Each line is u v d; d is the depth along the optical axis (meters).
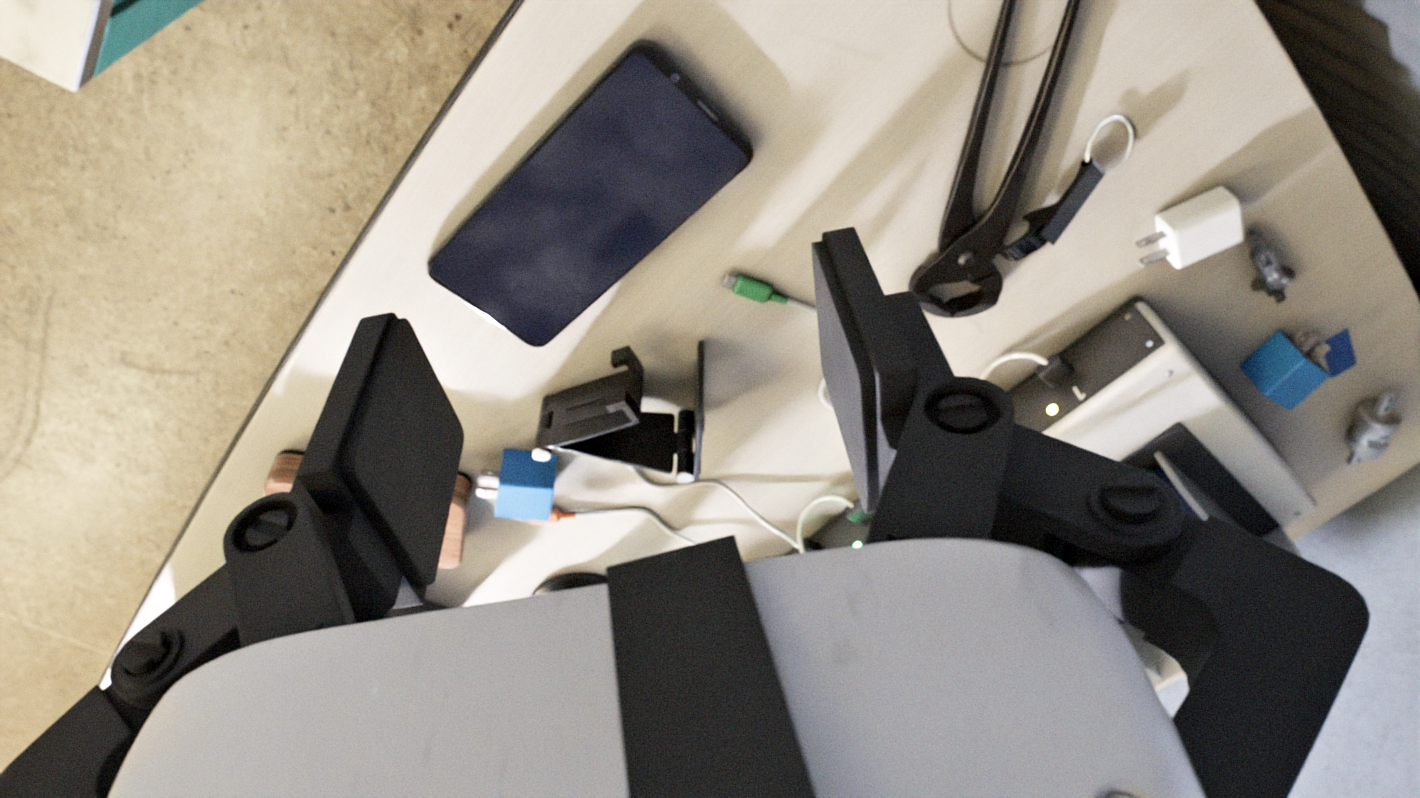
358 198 1.324
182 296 1.417
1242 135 0.390
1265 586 0.083
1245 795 0.068
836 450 0.520
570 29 0.338
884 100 0.369
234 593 0.096
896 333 0.108
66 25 0.293
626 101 0.352
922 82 0.364
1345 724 0.558
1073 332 0.468
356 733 0.070
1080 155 0.393
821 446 0.516
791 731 0.061
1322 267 0.448
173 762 0.071
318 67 1.177
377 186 1.313
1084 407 0.442
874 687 0.066
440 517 0.136
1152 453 0.464
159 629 0.100
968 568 0.075
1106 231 0.424
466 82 0.350
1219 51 0.360
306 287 1.428
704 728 0.063
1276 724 0.072
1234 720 0.073
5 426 1.581
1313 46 0.472
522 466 0.488
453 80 1.210
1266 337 0.482
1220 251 0.437
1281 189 0.412
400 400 0.129
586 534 0.557
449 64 1.193
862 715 0.064
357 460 0.111
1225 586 0.084
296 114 1.221
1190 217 0.401
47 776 0.089
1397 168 0.492
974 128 0.372
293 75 1.181
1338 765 0.549
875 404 0.108
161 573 0.556
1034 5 0.343
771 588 0.076
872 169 0.392
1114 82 0.369
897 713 0.064
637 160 0.370
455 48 1.178
